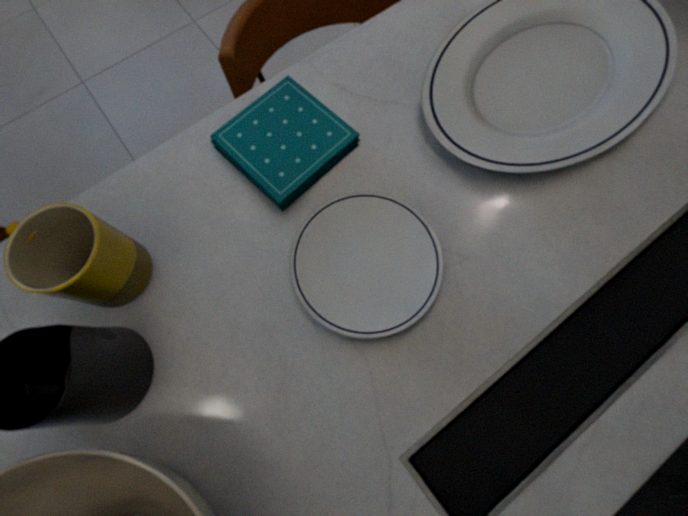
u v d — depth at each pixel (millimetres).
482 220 400
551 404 342
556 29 474
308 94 430
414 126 439
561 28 474
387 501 321
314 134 413
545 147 403
